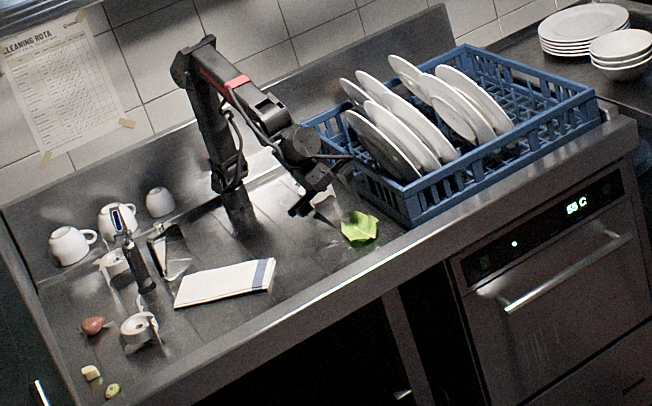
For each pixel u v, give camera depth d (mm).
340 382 2328
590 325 2155
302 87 2454
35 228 2213
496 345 2038
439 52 2624
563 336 2123
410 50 2580
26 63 2158
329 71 2480
